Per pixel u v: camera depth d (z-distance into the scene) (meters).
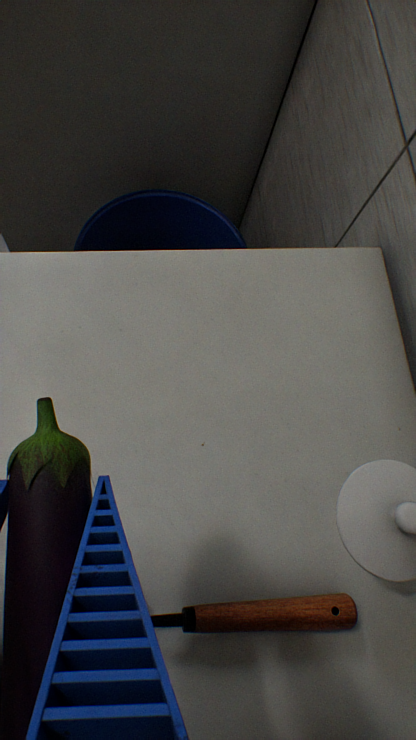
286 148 0.738
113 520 0.175
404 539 0.308
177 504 0.369
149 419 0.386
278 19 0.619
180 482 0.375
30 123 0.736
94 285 0.415
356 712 0.342
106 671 0.124
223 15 0.607
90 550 0.161
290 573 0.365
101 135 0.772
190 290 0.426
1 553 0.343
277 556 0.368
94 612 0.139
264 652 0.346
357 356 0.428
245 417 0.397
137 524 0.361
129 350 0.402
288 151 0.730
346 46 0.534
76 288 0.412
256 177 0.907
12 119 0.726
